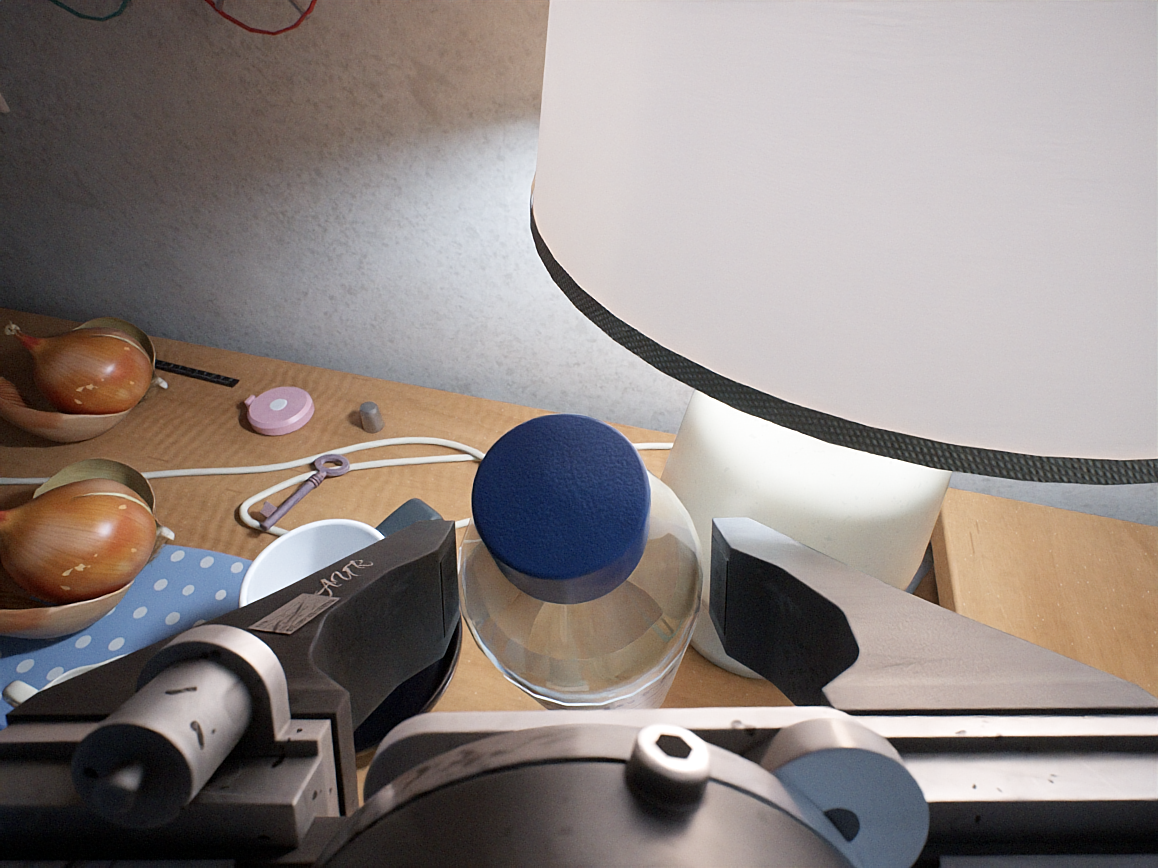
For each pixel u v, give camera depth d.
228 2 0.405
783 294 0.134
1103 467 0.134
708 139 0.129
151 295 0.621
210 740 0.067
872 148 0.112
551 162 0.184
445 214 0.471
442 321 0.544
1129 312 0.114
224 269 0.570
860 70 0.107
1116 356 0.119
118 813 0.061
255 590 0.342
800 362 0.140
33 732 0.078
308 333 0.599
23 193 0.571
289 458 0.512
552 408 0.582
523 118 0.407
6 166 0.554
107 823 0.070
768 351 0.143
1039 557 0.446
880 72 0.106
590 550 0.114
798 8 0.108
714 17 0.118
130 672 0.090
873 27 0.103
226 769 0.074
